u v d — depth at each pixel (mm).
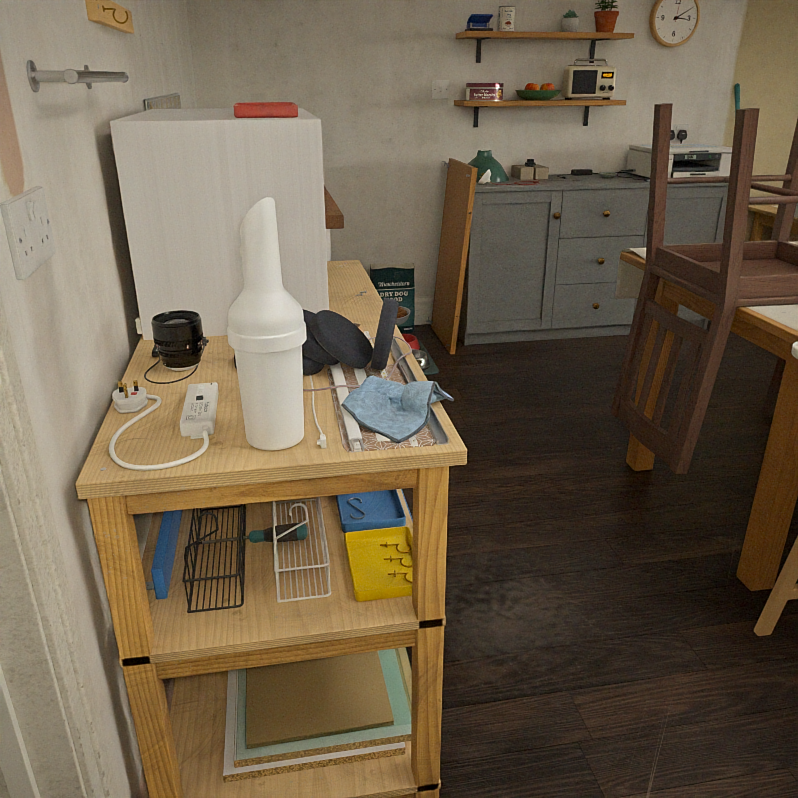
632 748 1499
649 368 2103
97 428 1133
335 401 1142
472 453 2680
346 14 3407
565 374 3397
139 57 1825
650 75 3776
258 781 1282
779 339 1782
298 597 1167
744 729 1543
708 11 3699
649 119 3869
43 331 905
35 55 959
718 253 2133
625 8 3621
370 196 3768
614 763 1466
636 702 1610
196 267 1379
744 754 1485
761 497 1882
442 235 3803
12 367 743
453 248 3591
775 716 1574
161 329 1218
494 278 3631
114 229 1371
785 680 1668
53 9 1064
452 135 3718
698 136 3956
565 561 2080
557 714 1579
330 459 972
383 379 1153
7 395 736
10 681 834
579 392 3201
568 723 1557
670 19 3655
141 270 1362
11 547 766
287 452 990
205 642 1078
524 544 2156
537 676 1680
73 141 1120
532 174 3664
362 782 1280
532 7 3541
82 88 1204
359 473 982
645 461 2548
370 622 1118
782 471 1804
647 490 2439
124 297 1415
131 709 1091
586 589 1966
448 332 3673
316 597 1168
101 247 1253
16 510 756
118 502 948
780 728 1545
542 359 3578
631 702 1610
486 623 1843
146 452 990
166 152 1288
